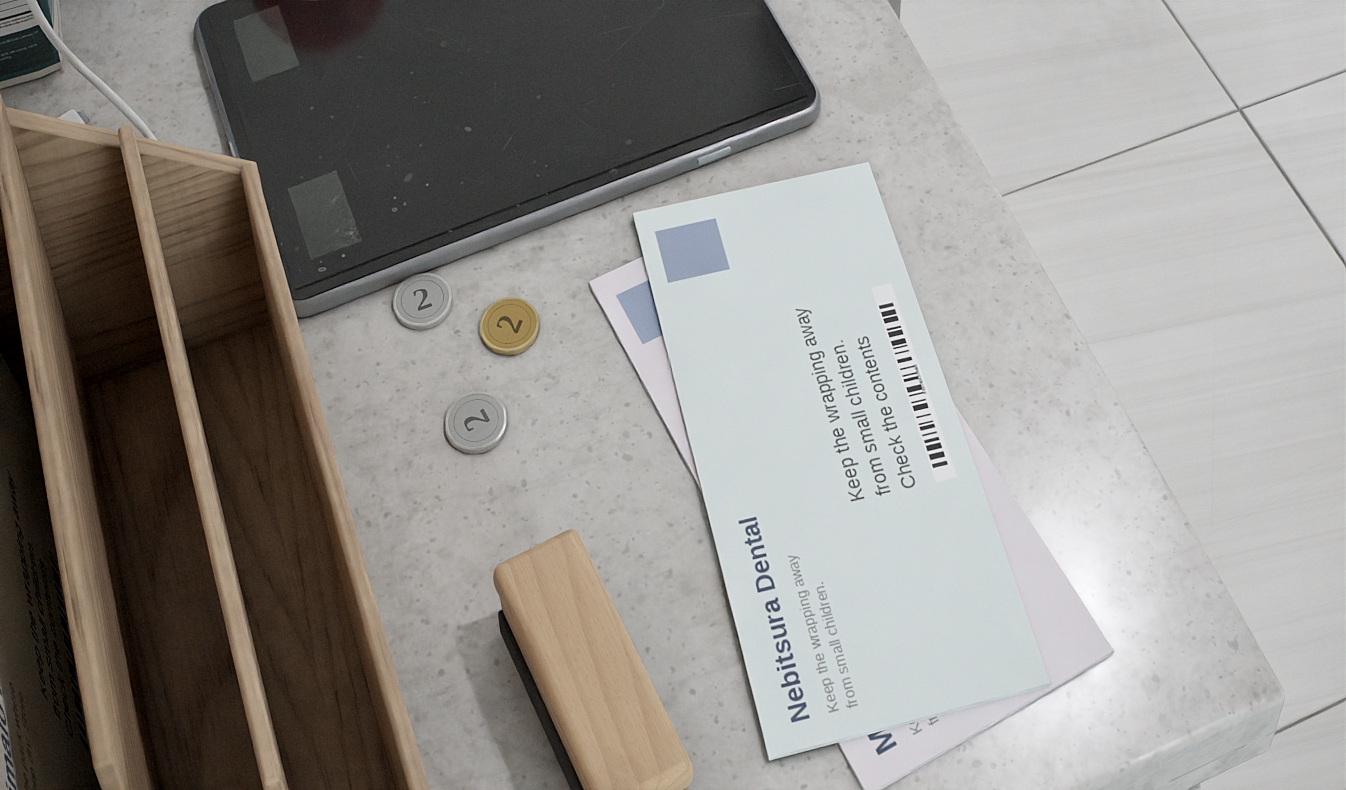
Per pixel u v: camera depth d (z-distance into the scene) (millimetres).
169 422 755
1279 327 2012
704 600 713
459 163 831
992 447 750
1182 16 2286
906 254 807
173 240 740
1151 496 735
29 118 689
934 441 748
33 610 651
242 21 886
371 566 725
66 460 594
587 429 759
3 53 867
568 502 740
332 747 672
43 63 877
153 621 703
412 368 779
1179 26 2279
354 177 827
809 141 846
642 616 710
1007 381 768
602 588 678
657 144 834
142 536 725
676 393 766
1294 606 1816
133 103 871
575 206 820
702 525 732
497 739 682
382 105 852
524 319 789
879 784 667
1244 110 2194
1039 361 773
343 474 750
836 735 676
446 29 879
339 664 691
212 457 745
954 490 734
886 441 748
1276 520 1873
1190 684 688
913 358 771
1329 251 2071
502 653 702
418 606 715
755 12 881
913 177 832
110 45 893
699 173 836
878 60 874
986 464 743
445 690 694
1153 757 672
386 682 601
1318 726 1742
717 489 737
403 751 587
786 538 724
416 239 806
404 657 702
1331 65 2235
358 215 815
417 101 853
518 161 830
